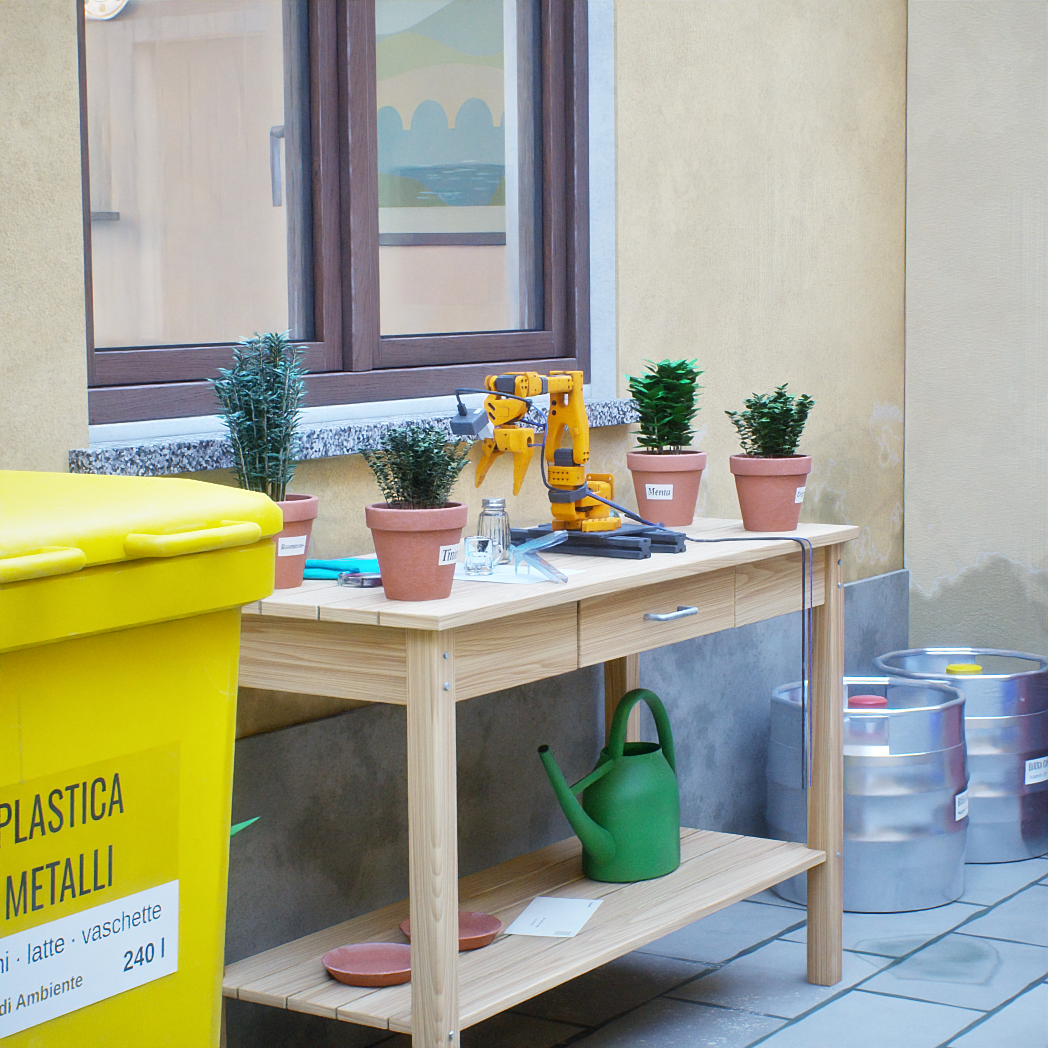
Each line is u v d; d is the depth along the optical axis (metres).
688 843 4.203
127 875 2.065
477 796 4.089
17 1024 1.966
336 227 3.845
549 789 4.280
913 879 4.632
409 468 3.233
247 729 3.599
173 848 2.114
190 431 3.548
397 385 3.970
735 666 4.841
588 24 4.409
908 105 5.416
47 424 3.218
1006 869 4.962
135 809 2.065
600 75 4.405
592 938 3.607
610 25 4.383
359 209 3.861
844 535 4.066
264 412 3.337
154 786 2.084
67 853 1.997
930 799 4.626
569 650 3.413
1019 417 5.339
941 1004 4.054
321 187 3.810
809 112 5.029
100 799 2.025
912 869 4.626
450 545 3.219
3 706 1.917
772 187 4.909
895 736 4.595
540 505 4.241
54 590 1.918
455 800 3.171
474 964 3.480
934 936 4.468
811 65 5.026
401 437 3.240
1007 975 4.217
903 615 5.509
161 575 2.028
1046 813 5.063
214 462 3.445
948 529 5.459
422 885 3.161
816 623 4.104
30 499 1.989
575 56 4.374
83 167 3.362
